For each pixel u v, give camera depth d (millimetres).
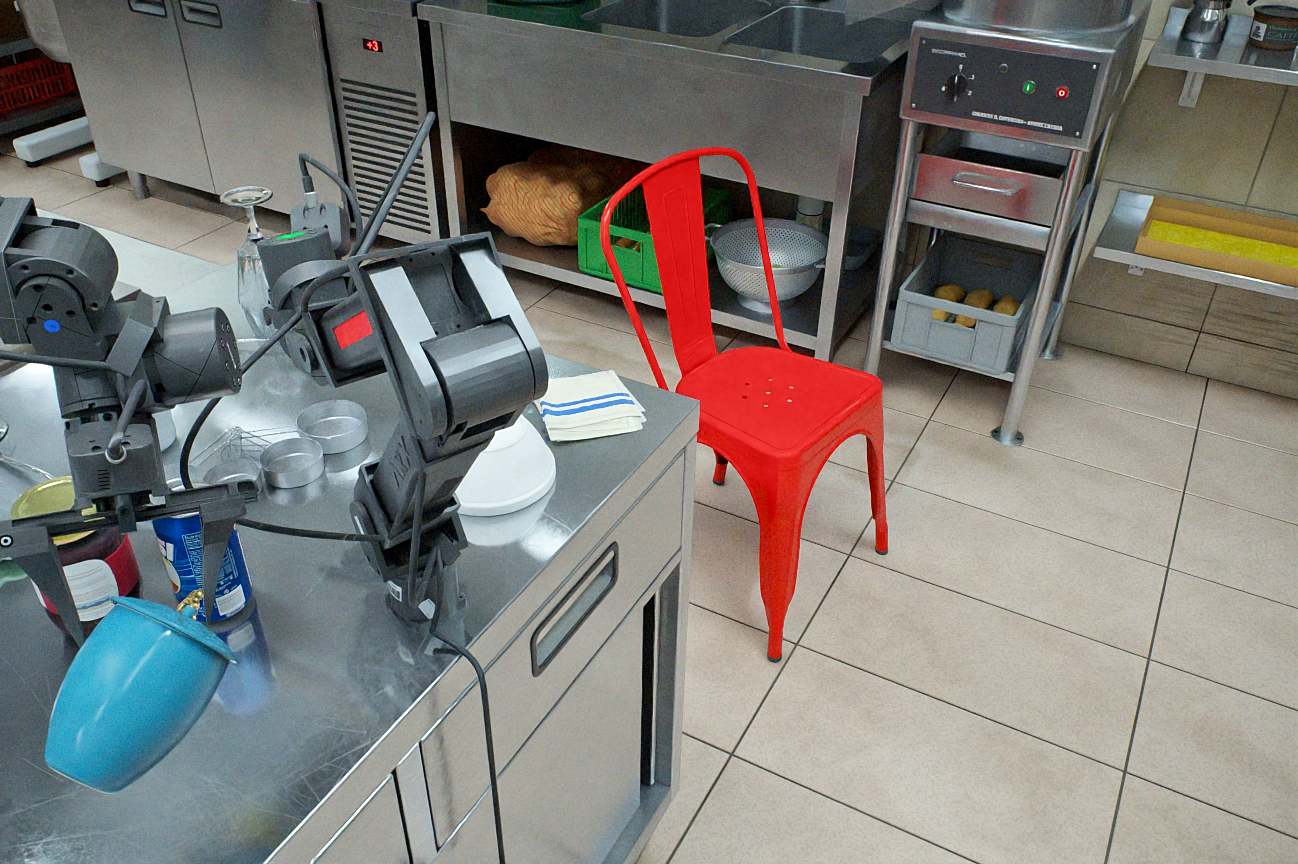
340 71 3090
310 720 859
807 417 2011
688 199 2067
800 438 1947
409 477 792
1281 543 2422
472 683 957
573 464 1149
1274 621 2215
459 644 921
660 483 1220
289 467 1134
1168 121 2732
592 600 1149
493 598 978
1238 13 2543
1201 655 2133
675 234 2059
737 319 2853
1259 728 1983
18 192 3952
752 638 2149
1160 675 2087
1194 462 2675
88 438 657
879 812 1819
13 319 667
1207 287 2888
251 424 1201
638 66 2620
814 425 1984
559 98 2777
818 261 2742
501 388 679
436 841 985
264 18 3083
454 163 3059
